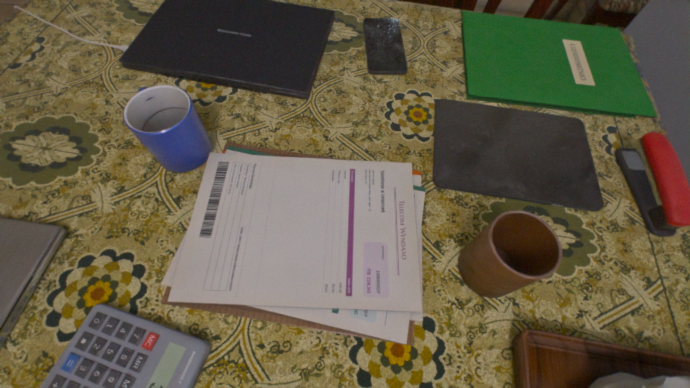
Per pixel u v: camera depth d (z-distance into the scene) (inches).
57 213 17.32
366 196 18.20
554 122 21.54
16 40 23.21
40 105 20.67
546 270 13.59
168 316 15.19
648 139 18.74
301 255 16.45
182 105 18.11
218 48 22.70
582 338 14.33
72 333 14.67
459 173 19.30
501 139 20.66
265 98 21.81
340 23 25.88
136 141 19.71
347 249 16.72
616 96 22.74
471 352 15.06
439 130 20.78
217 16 24.33
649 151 18.52
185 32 23.33
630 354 14.26
